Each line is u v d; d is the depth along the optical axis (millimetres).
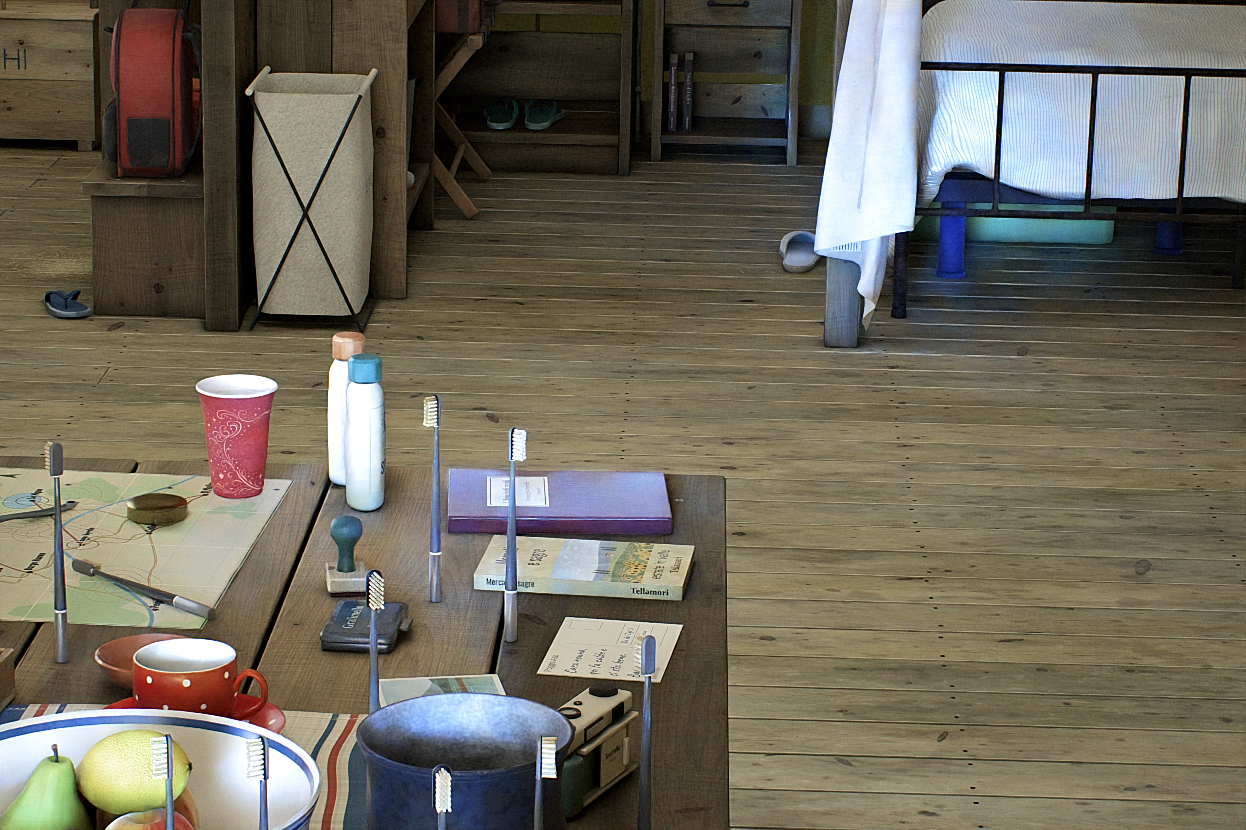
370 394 3128
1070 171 7159
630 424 6313
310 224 6905
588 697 2485
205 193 6882
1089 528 5715
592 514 3109
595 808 2443
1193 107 7123
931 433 6295
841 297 6905
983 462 6105
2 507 3146
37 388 6482
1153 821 4420
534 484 3201
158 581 2939
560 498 3158
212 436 3177
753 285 7486
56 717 2357
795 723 4755
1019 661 5036
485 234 7961
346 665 2736
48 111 8862
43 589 2912
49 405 6361
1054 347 6976
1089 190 7123
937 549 5578
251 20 7080
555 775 2061
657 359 6807
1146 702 4870
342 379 3208
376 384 3140
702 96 9170
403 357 6786
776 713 4793
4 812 2315
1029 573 5462
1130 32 7416
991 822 4405
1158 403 6546
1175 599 5343
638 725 2614
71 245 7749
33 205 8185
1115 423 6392
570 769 2403
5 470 3270
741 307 7274
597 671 2731
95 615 2846
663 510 3126
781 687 4908
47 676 2696
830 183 6782
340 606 2835
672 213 8248
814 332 7063
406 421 6302
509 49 9167
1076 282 7583
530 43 9161
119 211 7020
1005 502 5857
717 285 7479
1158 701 4875
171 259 7045
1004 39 7314
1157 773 4593
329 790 2463
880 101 6688
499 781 2167
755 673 4958
